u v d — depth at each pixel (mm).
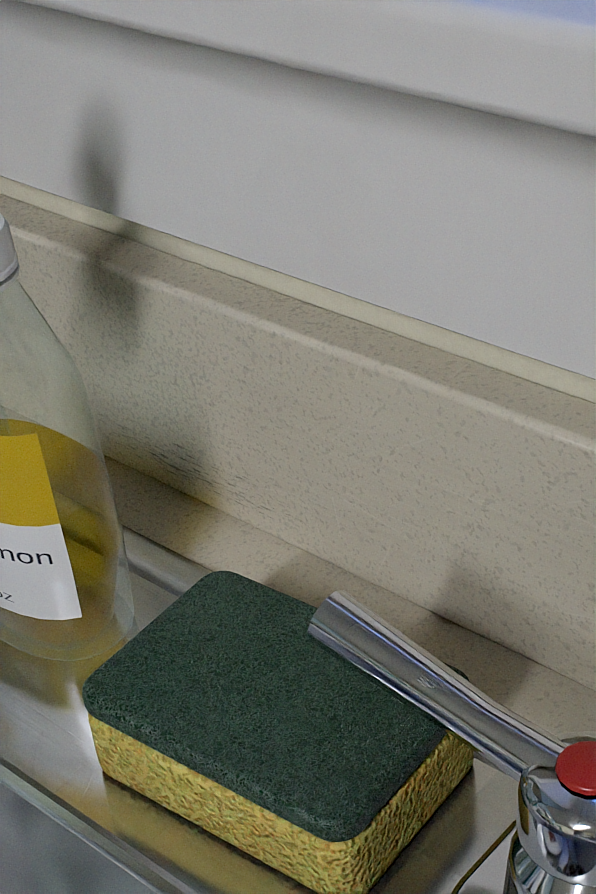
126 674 425
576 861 339
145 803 428
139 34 447
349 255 433
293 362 466
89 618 496
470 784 422
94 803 430
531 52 312
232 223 462
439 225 404
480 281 404
